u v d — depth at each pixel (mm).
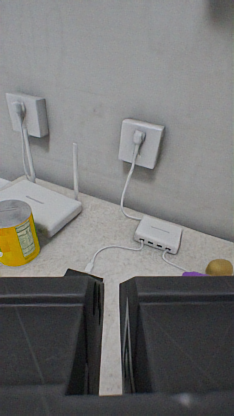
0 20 432
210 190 477
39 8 394
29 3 396
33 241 380
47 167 618
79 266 402
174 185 502
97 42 392
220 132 403
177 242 443
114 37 378
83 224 496
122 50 385
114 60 399
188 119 410
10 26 431
